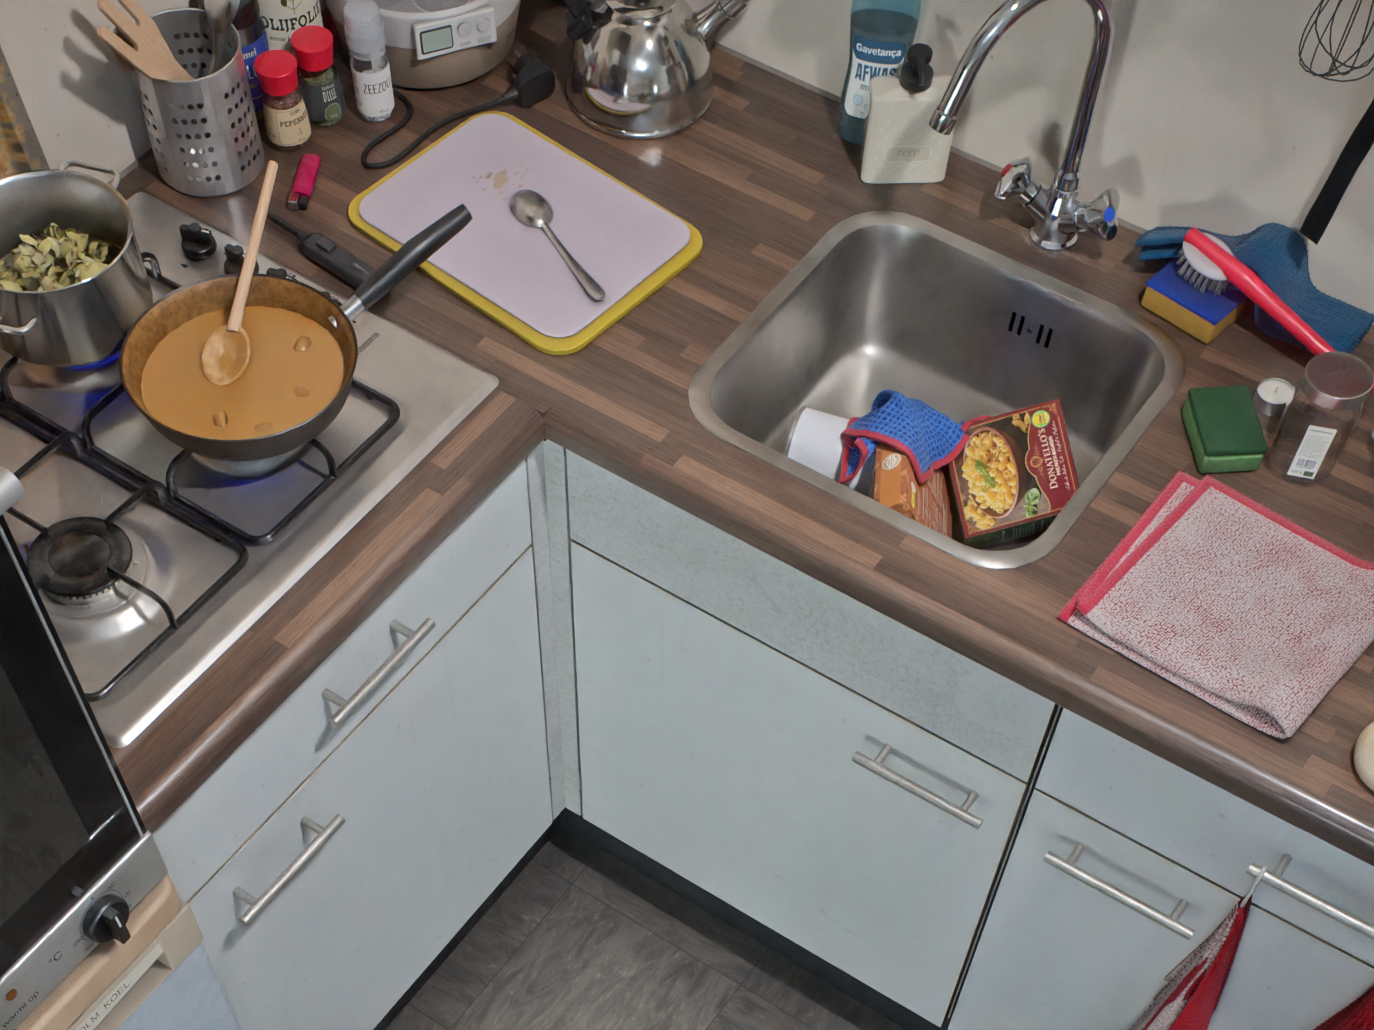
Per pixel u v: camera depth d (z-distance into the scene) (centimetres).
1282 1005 181.9
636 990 248.6
